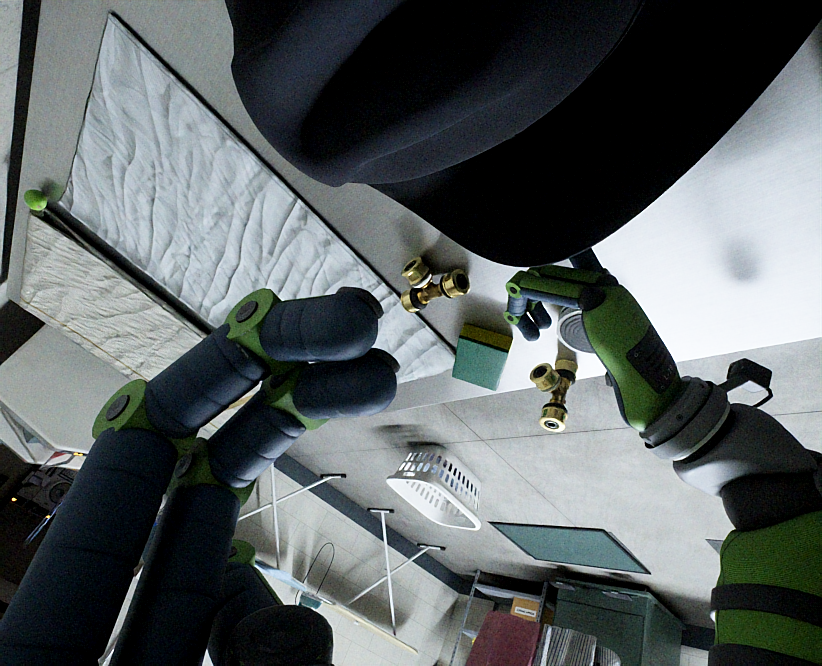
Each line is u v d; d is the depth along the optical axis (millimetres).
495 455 2691
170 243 652
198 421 109
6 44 483
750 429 314
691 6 241
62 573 84
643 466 2203
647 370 333
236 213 548
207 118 457
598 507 2692
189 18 388
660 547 2776
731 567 301
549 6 174
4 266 1030
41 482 6982
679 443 327
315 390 106
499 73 180
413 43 188
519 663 1848
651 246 385
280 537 4035
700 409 325
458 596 5149
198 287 717
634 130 282
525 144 316
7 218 836
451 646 4812
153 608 95
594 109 286
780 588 273
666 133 276
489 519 3511
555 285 353
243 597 111
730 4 238
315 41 186
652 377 334
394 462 3372
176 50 416
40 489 9240
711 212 346
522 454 2561
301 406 111
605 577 3503
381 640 4451
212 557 105
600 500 2619
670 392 339
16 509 9622
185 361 106
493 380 568
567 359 525
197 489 111
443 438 2781
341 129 224
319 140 237
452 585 5139
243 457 114
